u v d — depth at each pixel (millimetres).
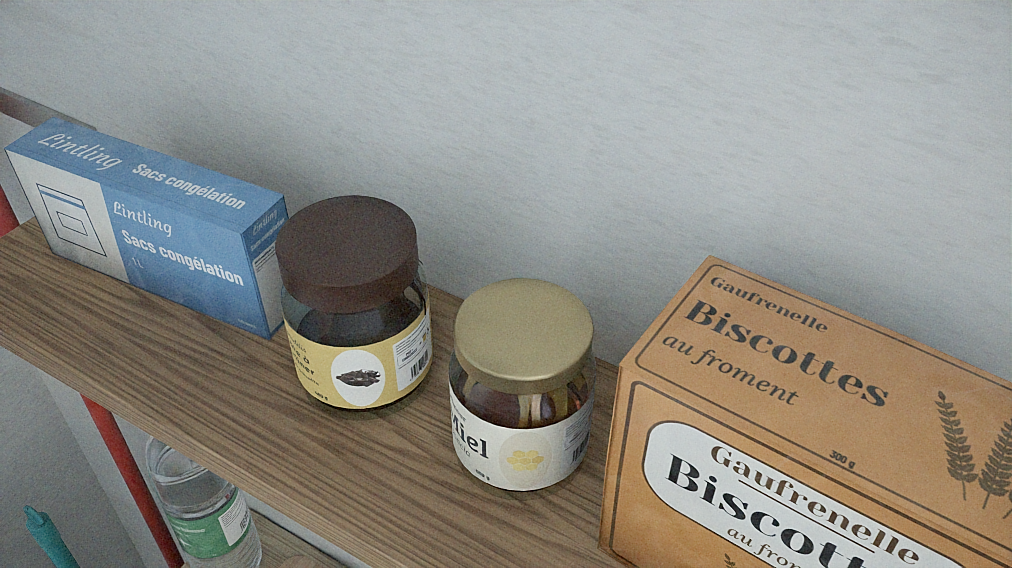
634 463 396
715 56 391
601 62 424
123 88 661
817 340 371
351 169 575
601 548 459
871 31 349
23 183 581
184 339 566
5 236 638
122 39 624
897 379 356
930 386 353
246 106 594
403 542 462
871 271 415
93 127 718
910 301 413
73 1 627
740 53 384
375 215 486
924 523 313
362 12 487
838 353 366
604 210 480
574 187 482
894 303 419
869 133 375
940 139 360
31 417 1216
